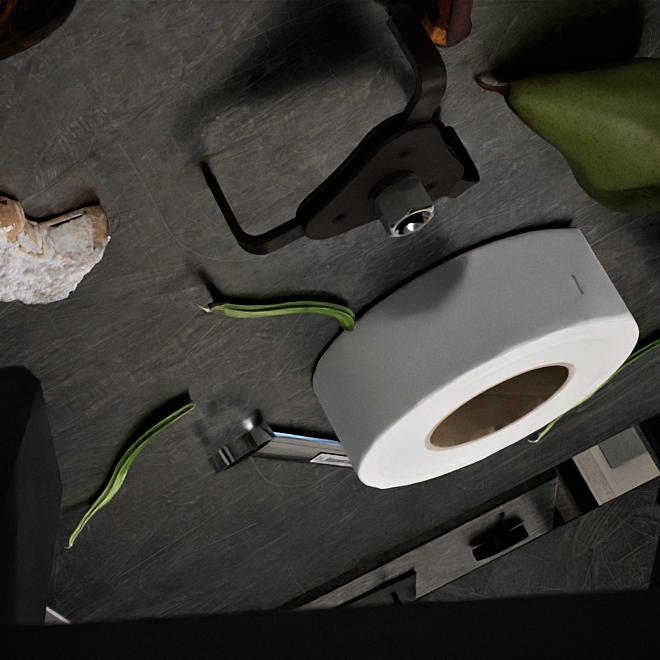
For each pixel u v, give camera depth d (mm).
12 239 533
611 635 127
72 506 815
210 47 509
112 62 492
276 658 127
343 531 1100
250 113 556
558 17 597
